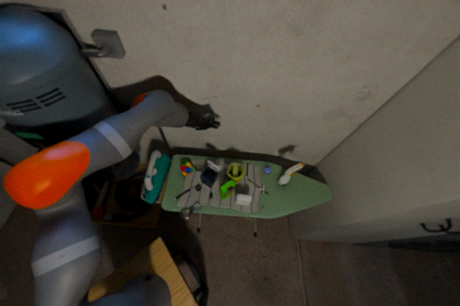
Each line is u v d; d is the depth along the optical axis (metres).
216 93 0.835
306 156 1.263
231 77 0.756
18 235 1.616
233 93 0.828
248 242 1.685
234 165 0.949
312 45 0.625
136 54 0.696
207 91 0.828
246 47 0.646
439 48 0.607
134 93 0.868
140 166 1.529
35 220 1.684
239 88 0.802
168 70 0.747
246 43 0.634
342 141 1.077
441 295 1.557
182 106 0.724
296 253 1.660
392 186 0.746
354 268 1.624
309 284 1.547
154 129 1.108
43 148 0.641
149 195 0.933
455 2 0.502
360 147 0.934
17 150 1.483
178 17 0.579
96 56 0.613
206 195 0.986
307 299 1.495
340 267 1.622
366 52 0.633
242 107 0.900
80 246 0.449
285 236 1.727
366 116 0.897
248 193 1.004
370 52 0.633
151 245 0.872
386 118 0.798
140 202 1.355
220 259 1.605
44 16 0.525
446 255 1.717
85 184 1.872
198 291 1.484
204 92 0.834
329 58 0.660
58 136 0.625
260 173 1.069
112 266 1.538
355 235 1.284
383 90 0.762
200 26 0.597
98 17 0.594
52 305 0.397
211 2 0.539
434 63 0.630
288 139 1.105
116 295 0.487
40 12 0.571
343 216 1.018
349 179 0.994
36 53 0.465
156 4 0.553
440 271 1.648
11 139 1.332
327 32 0.588
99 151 0.520
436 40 0.587
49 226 0.459
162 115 0.625
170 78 0.781
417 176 0.655
